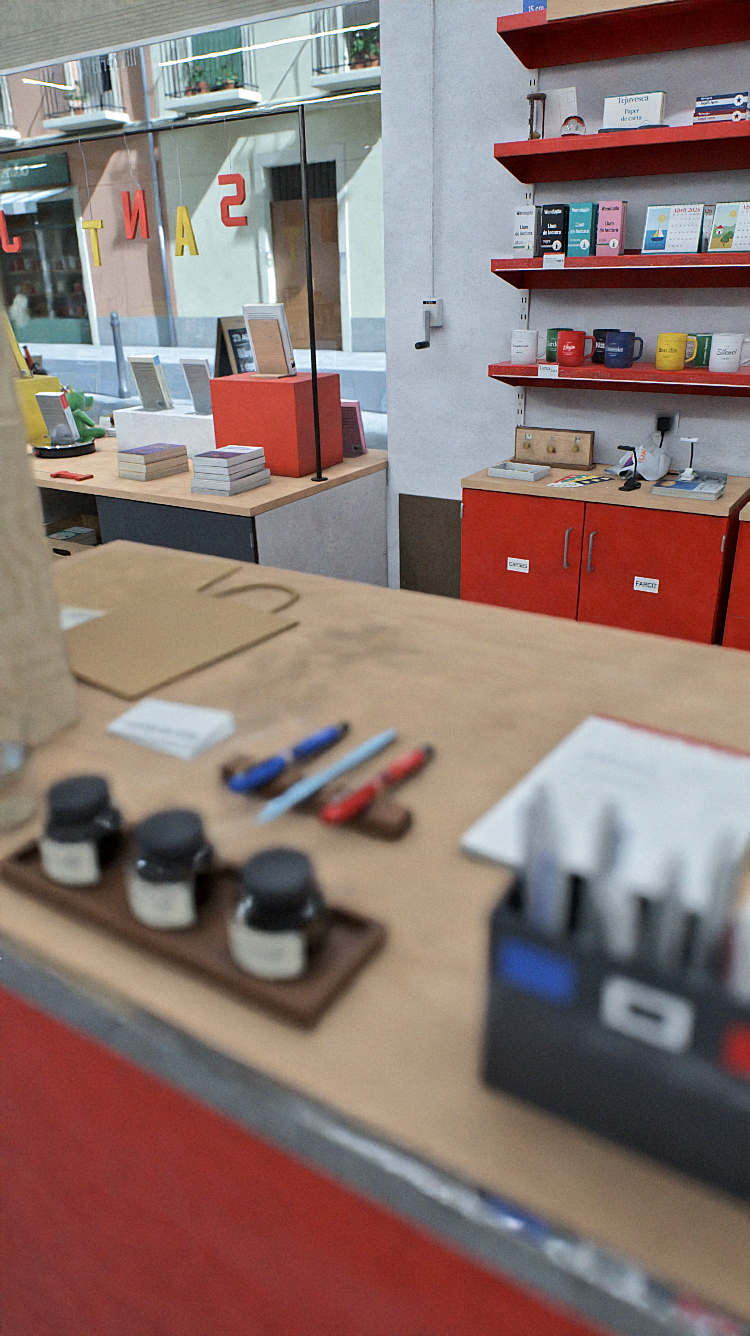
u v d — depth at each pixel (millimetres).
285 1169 420
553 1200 347
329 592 1011
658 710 726
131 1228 547
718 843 327
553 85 2569
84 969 469
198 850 481
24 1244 671
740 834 553
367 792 584
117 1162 520
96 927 497
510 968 359
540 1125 377
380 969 465
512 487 2649
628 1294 314
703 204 2336
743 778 613
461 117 2738
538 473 2687
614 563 2575
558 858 333
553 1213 342
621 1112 356
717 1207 342
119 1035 445
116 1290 603
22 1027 520
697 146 2424
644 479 2669
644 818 572
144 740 695
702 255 2311
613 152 2539
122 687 779
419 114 2802
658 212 2389
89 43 3505
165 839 472
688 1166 348
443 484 3248
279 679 799
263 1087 397
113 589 1026
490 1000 372
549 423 2953
